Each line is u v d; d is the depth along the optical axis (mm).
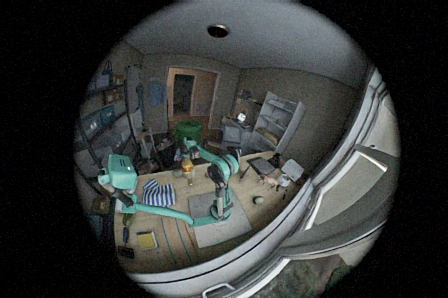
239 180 735
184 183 571
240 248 237
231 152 259
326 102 891
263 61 1327
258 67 1782
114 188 83
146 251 145
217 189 204
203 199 515
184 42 726
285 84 1403
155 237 230
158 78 1329
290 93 1385
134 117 966
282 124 1537
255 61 1448
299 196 513
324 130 1040
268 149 1945
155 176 516
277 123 1588
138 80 883
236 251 225
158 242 222
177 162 1717
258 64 1577
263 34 489
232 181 709
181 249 239
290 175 880
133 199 146
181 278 82
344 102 634
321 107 989
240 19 288
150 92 1397
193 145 374
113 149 443
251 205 577
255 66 1771
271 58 1081
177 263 171
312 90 1020
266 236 291
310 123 1225
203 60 1627
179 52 1114
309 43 323
